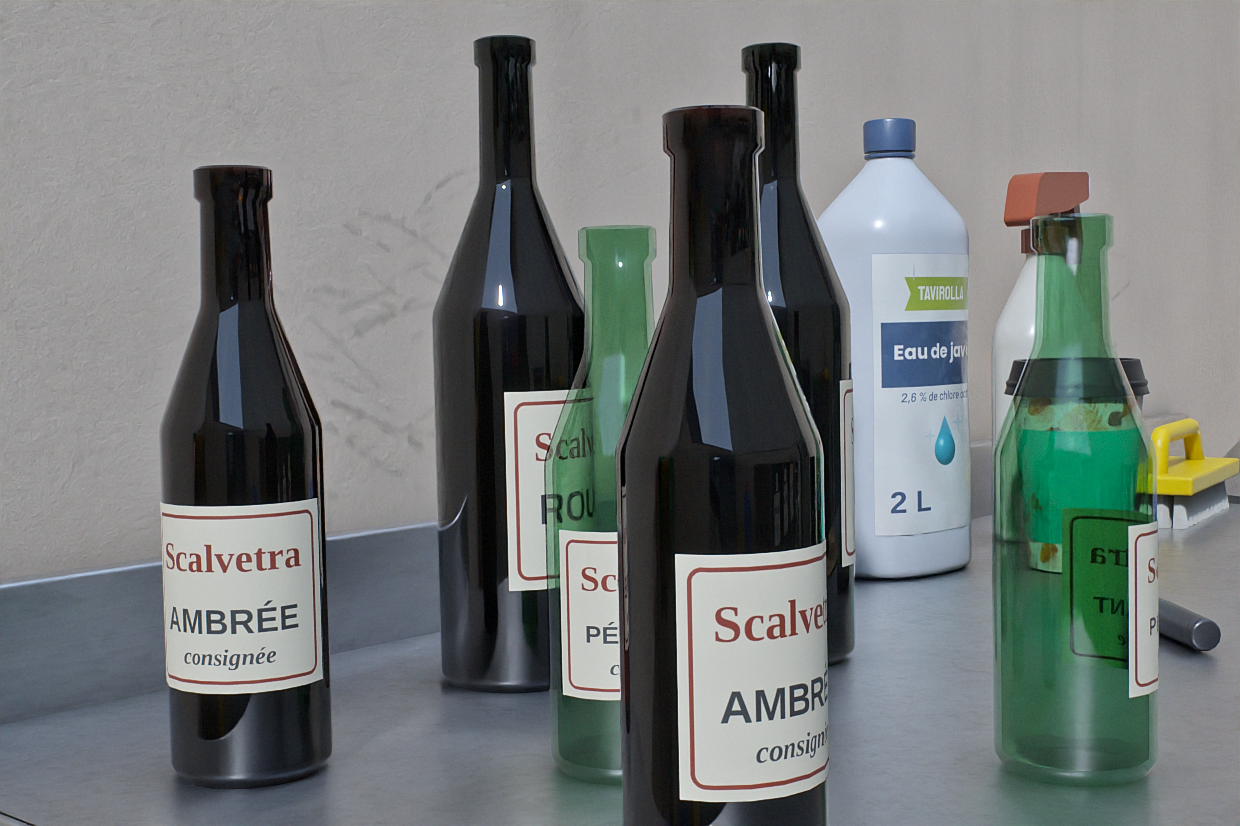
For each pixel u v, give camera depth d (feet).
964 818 1.745
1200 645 2.538
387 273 2.816
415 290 2.864
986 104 4.346
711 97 3.472
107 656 2.365
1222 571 3.320
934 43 4.142
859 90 3.893
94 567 2.377
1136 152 5.043
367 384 2.788
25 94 2.314
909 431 3.264
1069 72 4.697
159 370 2.485
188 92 2.512
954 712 2.203
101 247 2.407
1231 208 5.617
